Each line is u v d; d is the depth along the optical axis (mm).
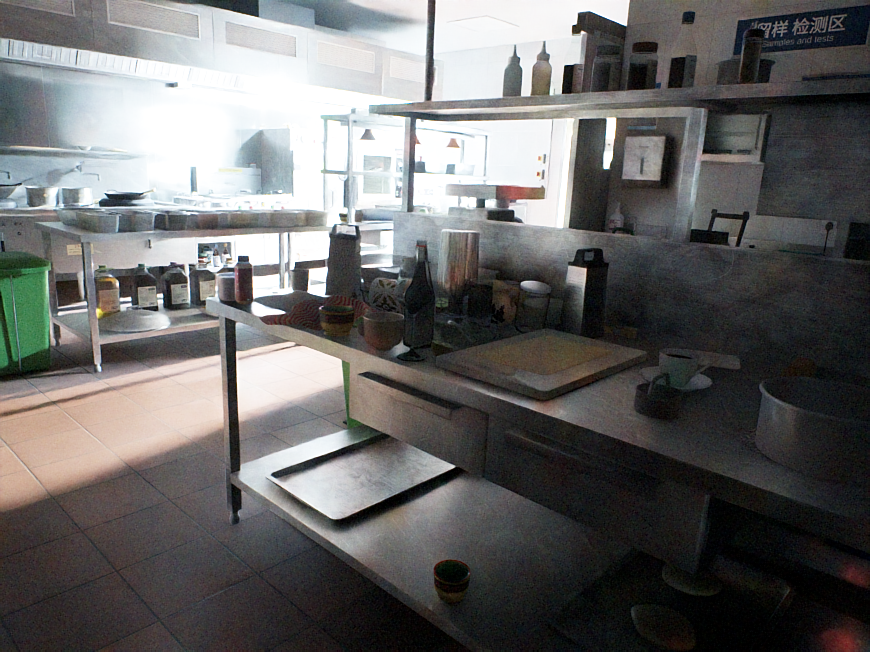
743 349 1673
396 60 7090
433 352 1456
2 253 3578
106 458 2632
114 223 3591
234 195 7153
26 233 5007
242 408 3236
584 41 4081
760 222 3940
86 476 2477
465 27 7471
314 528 1837
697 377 1377
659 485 1013
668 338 1766
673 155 4246
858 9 3436
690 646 1407
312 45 6275
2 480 2417
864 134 1480
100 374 3639
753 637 1473
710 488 967
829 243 3702
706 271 1708
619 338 1740
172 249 5886
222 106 7084
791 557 1804
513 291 2066
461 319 1804
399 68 7143
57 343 4130
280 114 7626
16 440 2758
